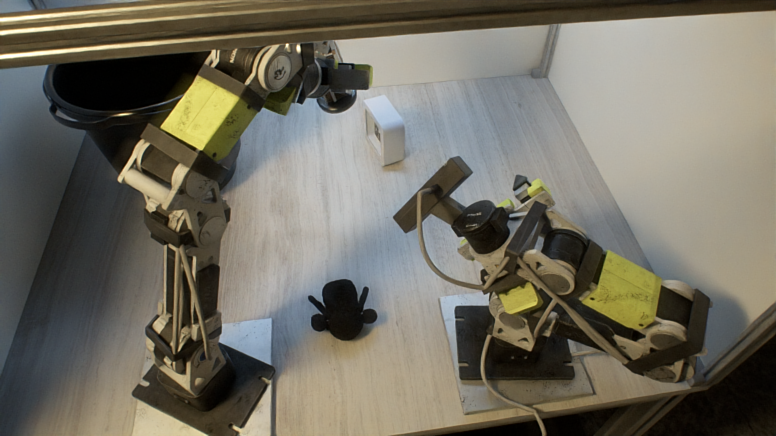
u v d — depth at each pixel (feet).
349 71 2.419
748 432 5.060
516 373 2.655
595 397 2.645
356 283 3.078
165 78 3.525
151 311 2.950
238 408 2.533
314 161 3.733
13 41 0.801
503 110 4.110
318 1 0.843
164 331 2.224
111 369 2.726
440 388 2.674
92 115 2.611
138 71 3.417
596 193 3.548
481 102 4.173
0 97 2.939
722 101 2.411
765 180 2.209
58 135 3.528
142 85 3.483
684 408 5.216
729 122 2.382
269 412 2.551
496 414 2.589
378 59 4.099
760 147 2.216
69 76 3.005
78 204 3.463
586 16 0.918
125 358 2.766
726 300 2.528
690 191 2.715
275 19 0.840
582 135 3.876
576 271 2.042
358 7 0.845
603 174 3.624
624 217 3.407
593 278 2.061
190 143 1.807
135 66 3.388
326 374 2.719
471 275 3.118
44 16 0.820
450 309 2.925
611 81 3.379
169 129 1.847
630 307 2.014
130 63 3.359
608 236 3.311
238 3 0.852
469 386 2.641
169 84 3.560
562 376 2.645
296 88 2.089
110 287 3.050
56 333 2.856
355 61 4.083
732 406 5.227
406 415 2.585
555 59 4.196
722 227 2.504
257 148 3.818
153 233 1.930
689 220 2.748
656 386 2.681
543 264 2.021
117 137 2.796
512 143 3.865
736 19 2.266
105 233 3.307
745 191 2.331
